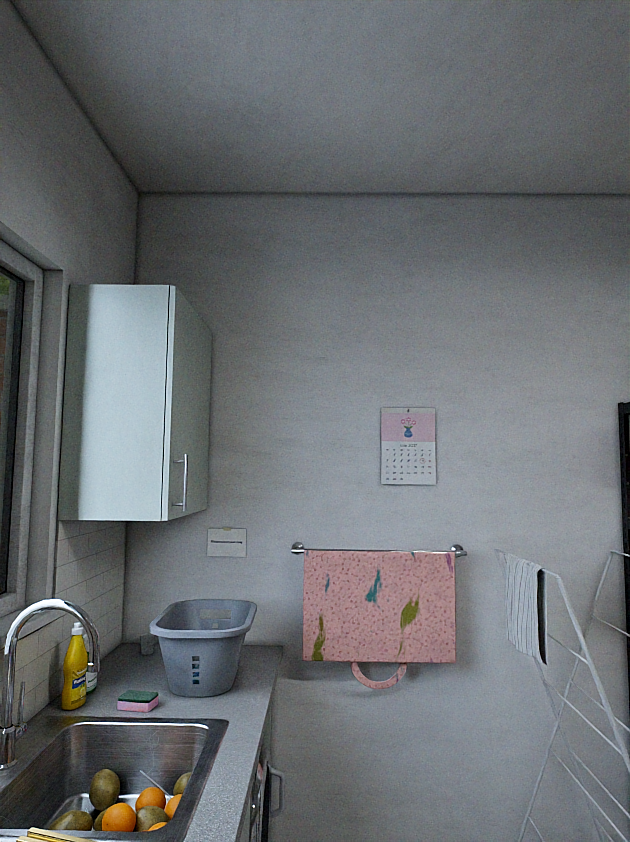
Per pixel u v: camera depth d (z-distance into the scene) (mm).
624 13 1467
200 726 1536
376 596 2182
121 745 1533
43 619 1566
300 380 2358
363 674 2247
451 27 1520
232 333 2380
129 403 1752
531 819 2189
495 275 2387
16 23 1476
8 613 1571
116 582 2203
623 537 2275
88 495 1728
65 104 1755
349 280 2394
